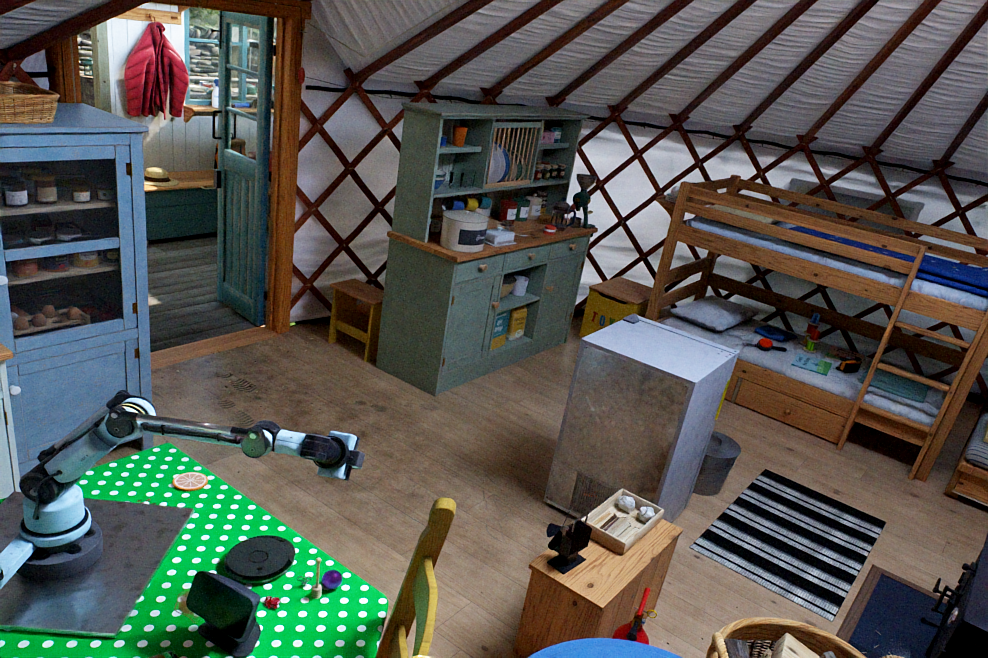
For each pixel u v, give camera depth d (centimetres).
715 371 285.4
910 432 393.7
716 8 337.2
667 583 288.2
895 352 524.3
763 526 333.3
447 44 371.2
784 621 207.8
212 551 166.7
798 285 531.9
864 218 450.0
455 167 404.7
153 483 185.4
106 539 163.3
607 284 494.8
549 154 465.4
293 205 414.0
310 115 401.2
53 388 274.1
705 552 308.9
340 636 150.1
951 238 426.1
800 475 381.3
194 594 141.5
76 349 274.4
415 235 379.4
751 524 333.3
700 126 495.3
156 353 395.6
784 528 334.4
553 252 438.4
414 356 400.4
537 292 447.5
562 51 391.6
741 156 503.4
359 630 152.2
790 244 415.0
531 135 414.9
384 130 430.4
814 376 422.5
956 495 383.3
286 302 437.1
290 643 146.6
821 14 336.1
